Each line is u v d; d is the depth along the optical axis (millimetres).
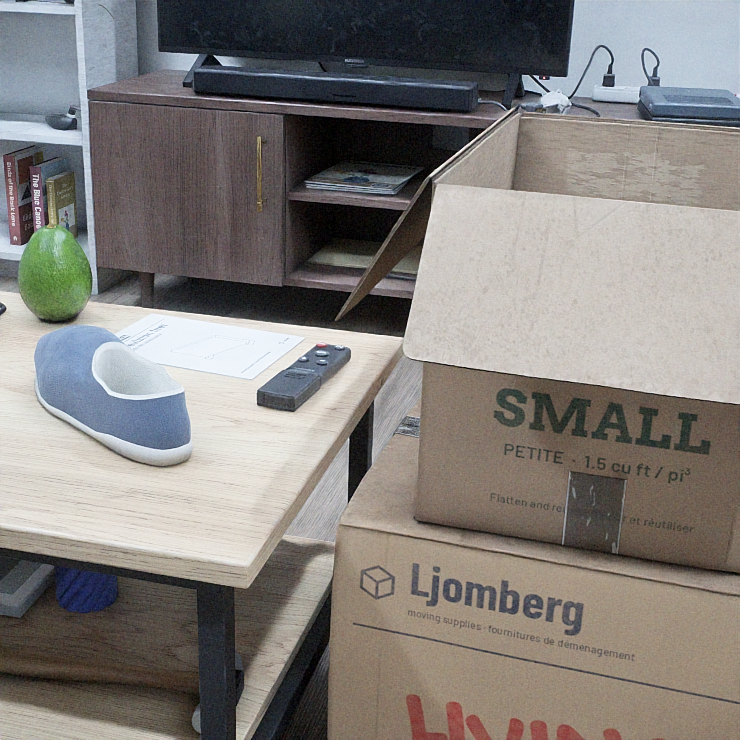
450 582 1028
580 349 851
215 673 985
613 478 973
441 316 882
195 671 1225
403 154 2870
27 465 1057
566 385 957
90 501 996
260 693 1194
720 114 2273
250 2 2655
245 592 1370
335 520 1888
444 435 1004
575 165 1296
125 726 1139
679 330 843
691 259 861
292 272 2675
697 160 1257
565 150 1293
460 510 1025
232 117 2512
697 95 2383
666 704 1004
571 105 2582
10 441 1103
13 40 3066
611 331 852
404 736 1101
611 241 879
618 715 1022
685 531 971
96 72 2798
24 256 1390
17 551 995
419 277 898
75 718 1148
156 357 1318
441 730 1086
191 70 2681
